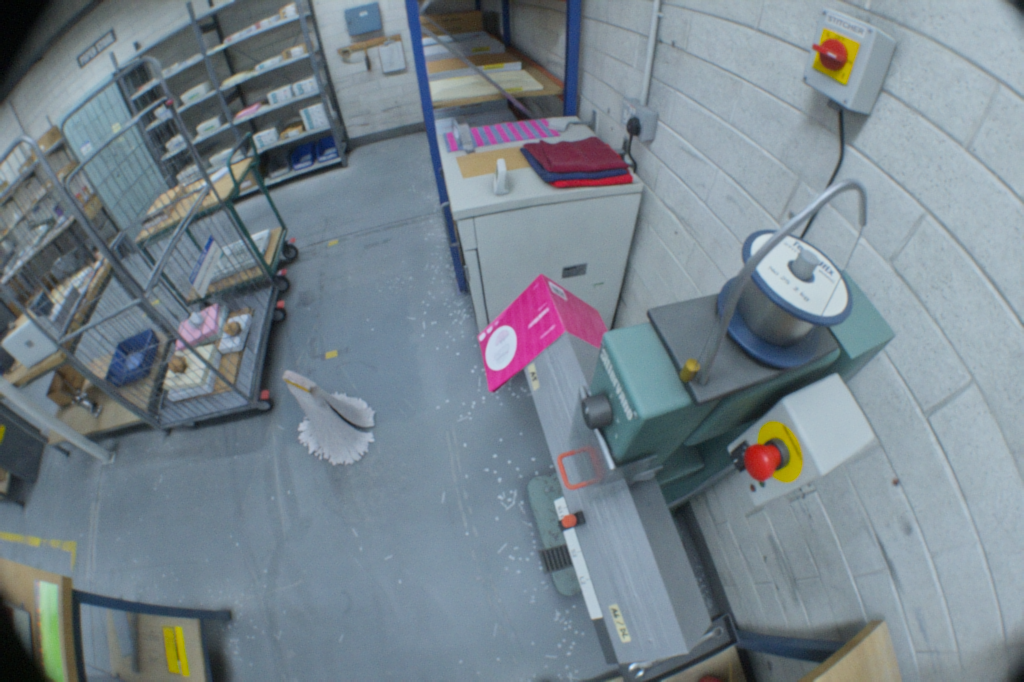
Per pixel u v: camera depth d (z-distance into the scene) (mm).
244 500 1306
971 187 227
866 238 429
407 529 1295
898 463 414
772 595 770
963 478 284
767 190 617
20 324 901
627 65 935
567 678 968
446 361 1750
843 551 534
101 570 913
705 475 679
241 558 1149
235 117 2316
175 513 1213
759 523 832
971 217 240
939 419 335
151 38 1457
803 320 228
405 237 2315
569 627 1083
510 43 1924
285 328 1888
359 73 2696
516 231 1045
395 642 1031
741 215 715
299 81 2320
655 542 450
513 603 1139
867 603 445
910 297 370
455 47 1692
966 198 239
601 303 1428
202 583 1044
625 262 1274
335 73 2609
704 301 329
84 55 1078
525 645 1046
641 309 1342
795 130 495
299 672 904
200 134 2169
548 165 1013
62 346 727
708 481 597
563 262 1197
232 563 1128
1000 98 135
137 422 1291
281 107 2650
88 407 1218
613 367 313
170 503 1238
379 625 1065
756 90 541
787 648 547
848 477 533
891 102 297
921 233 326
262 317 1644
